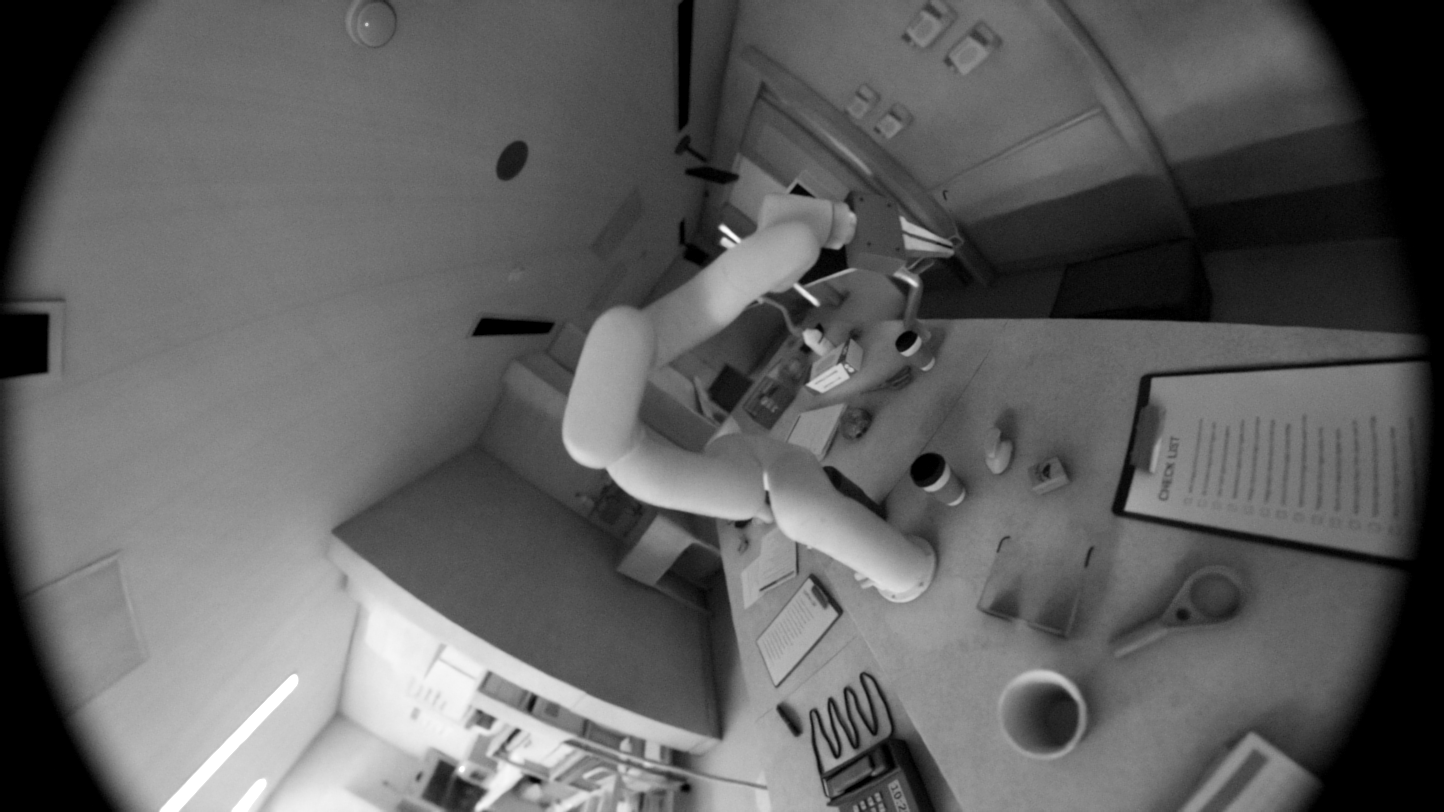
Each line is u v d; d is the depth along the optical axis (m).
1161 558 0.229
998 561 0.415
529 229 1.617
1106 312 1.002
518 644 1.590
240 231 0.416
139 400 0.320
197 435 0.487
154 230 0.251
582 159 1.575
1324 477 0.108
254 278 0.500
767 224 0.482
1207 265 0.812
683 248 6.591
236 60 0.232
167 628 0.451
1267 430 0.169
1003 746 0.255
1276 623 0.108
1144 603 0.223
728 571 1.572
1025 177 1.377
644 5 1.003
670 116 2.026
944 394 0.728
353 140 0.546
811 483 0.468
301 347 0.737
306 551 1.133
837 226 0.479
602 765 2.048
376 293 0.936
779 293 6.671
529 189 1.378
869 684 0.666
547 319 2.704
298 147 0.437
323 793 1.515
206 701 0.615
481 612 1.602
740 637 1.177
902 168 1.990
